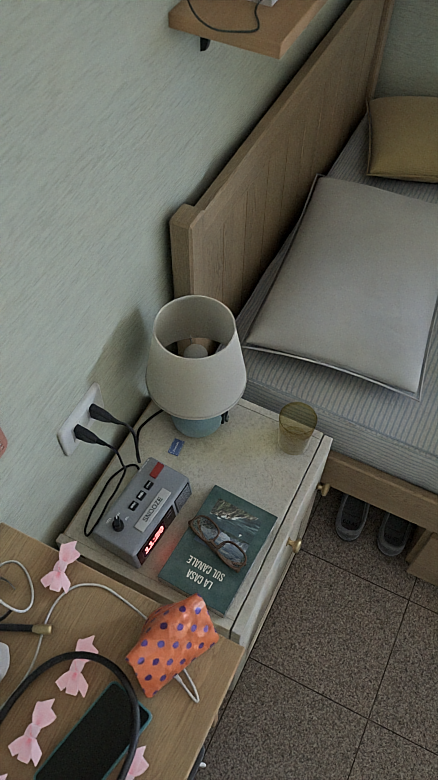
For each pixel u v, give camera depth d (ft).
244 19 3.042
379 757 5.113
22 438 3.359
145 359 4.478
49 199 2.787
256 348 4.855
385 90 6.968
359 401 4.839
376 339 4.703
